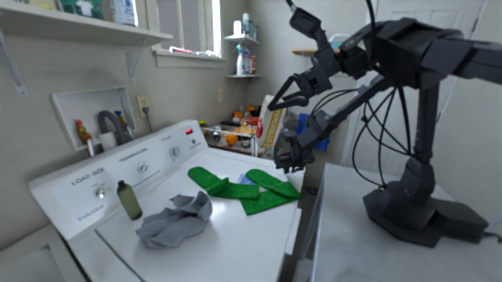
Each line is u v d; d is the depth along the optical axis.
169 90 0.867
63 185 0.343
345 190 0.504
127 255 0.307
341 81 1.389
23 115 0.354
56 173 0.356
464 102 0.900
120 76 0.600
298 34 1.394
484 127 0.752
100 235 0.358
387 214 0.368
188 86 1.002
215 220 0.424
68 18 0.294
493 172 0.675
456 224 0.297
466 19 0.839
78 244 0.317
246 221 0.423
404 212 0.328
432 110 0.269
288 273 0.983
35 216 0.395
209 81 1.194
